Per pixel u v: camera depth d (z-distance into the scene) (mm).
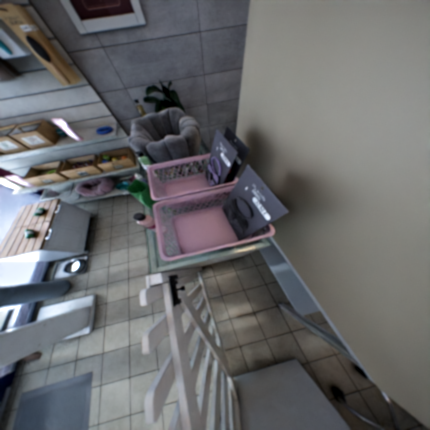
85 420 825
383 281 258
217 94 1105
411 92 153
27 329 765
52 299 1217
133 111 1081
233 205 441
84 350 1006
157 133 783
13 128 965
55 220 1234
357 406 773
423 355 243
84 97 928
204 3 712
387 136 182
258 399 700
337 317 426
